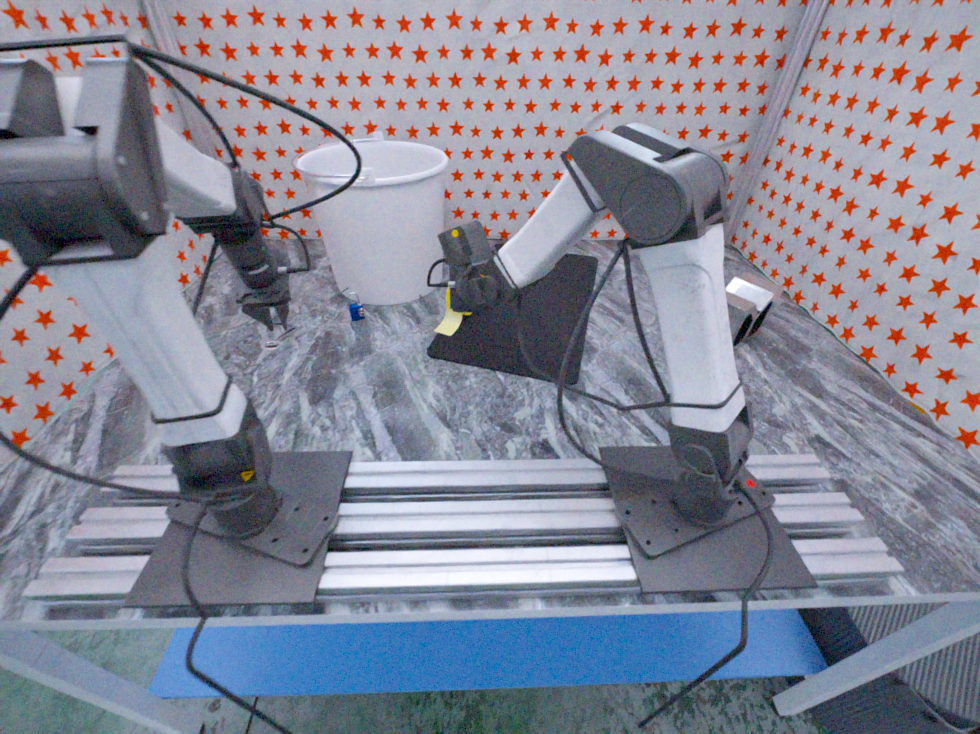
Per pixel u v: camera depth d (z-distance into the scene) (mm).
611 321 920
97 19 755
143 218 277
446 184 927
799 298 985
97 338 756
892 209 767
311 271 1074
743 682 1057
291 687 852
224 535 467
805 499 538
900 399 744
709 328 384
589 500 532
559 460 580
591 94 1015
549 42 949
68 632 1114
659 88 1015
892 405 732
